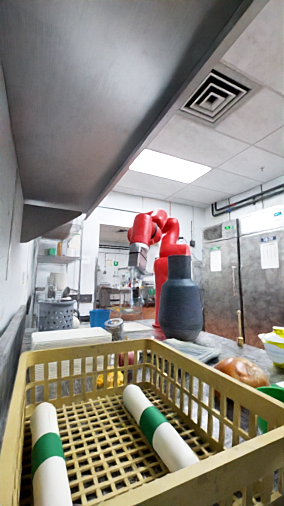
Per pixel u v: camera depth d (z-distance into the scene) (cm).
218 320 327.6
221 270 329.2
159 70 33.2
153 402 36.6
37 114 42.3
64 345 46.6
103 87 36.2
